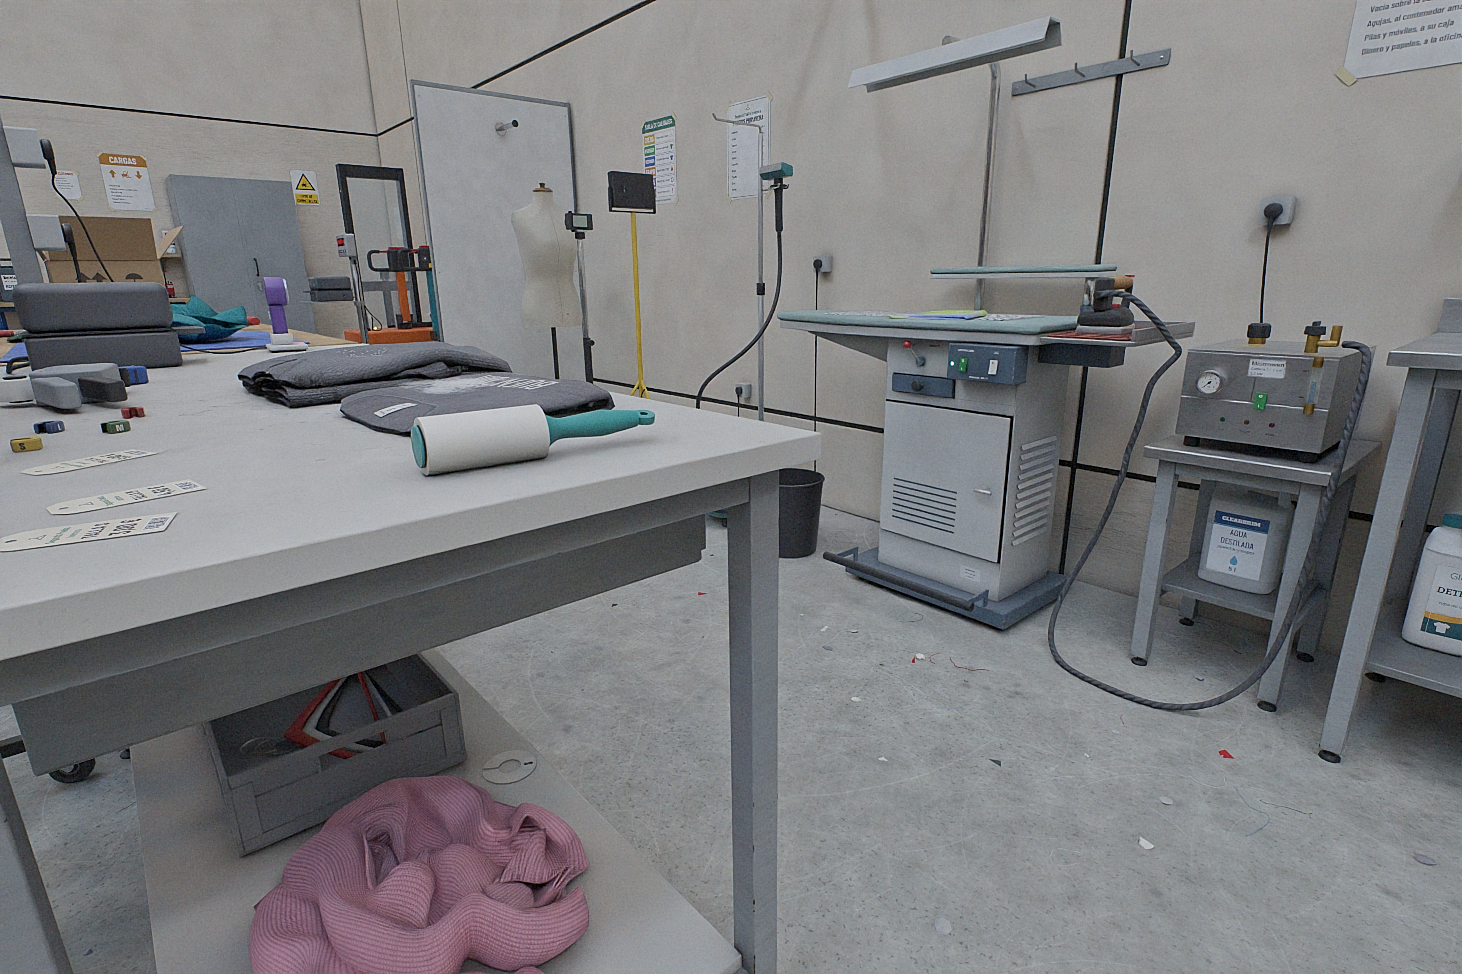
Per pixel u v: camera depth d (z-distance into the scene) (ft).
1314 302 6.412
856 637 7.269
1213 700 5.832
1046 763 5.363
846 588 8.409
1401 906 4.120
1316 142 6.202
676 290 13.167
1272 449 5.990
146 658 1.429
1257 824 4.744
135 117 19.434
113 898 4.305
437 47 18.698
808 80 10.082
